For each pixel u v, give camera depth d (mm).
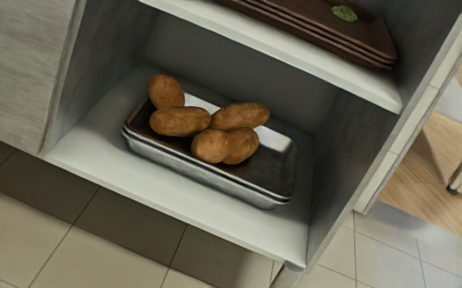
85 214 1072
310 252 926
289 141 1167
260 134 1172
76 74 878
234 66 1321
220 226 920
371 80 798
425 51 753
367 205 1448
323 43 827
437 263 1401
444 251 1467
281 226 985
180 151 964
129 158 987
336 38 807
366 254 1314
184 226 1153
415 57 791
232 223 939
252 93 1346
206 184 1003
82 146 965
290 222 1005
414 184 1755
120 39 1059
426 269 1357
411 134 1328
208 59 1326
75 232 1021
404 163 1867
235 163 1045
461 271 1413
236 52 1303
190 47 1319
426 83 720
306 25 807
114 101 1138
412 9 917
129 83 1229
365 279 1228
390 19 1060
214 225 917
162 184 959
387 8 1130
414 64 782
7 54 805
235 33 752
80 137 985
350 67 812
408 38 871
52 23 766
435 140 2197
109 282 951
